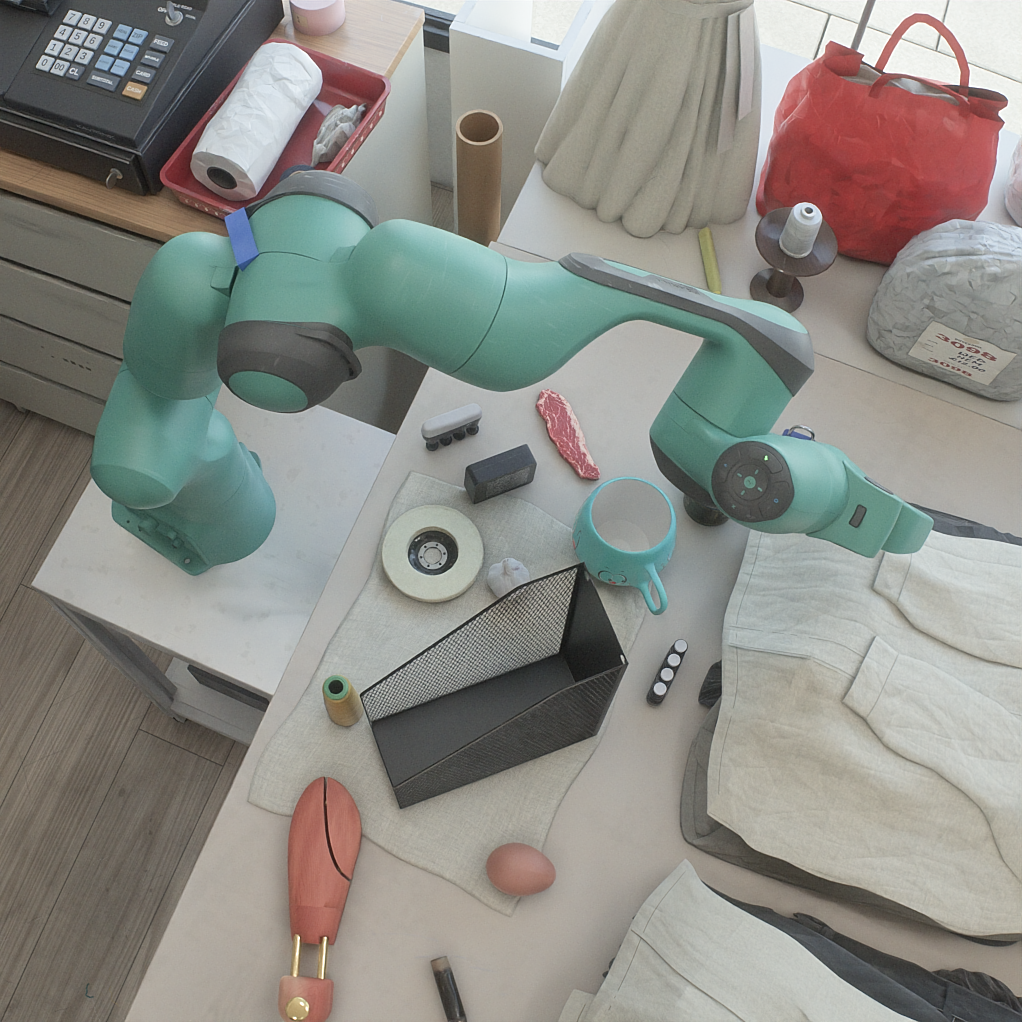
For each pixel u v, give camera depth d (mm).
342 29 1626
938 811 1237
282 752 1393
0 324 2013
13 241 1685
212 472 1342
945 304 1490
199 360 1062
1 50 1442
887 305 1552
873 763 1247
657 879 1343
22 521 2393
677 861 1352
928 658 1302
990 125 1476
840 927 1322
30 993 2024
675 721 1418
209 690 2111
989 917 1212
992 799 1222
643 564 1396
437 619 1463
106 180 1444
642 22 1447
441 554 1496
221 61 1511
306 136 1541
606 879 1343
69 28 1435
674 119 1534
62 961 2050
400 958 1303
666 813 1374
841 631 1286
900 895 1227
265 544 1558
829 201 1624
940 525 1411
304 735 1402
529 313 958
